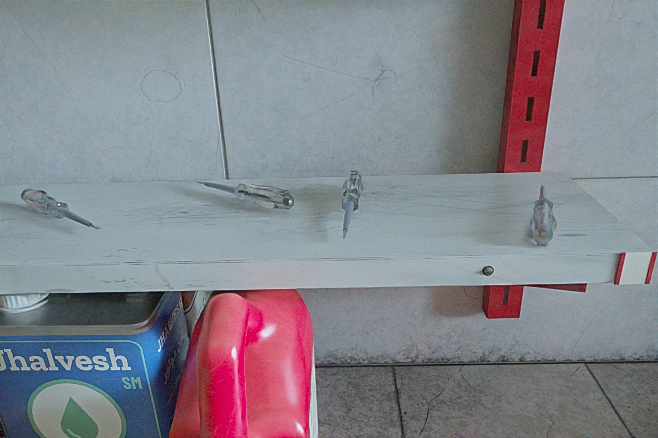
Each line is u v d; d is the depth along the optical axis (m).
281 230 0.509
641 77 0.613
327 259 0.456
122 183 0.642
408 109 0.633
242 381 0.398
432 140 0.648
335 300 0.746
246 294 0.502
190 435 0.446
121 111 0.638
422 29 0.595
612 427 0.673
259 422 0.444
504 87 0.620
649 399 0.715
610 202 0.679
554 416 0.692
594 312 0.748
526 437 0.662
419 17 0.590
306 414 0.469
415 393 0.738
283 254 0.464
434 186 0.602
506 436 0.665
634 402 0.710
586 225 0.498
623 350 0.775
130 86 0.626
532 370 0.773
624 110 0.630
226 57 0.611
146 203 0.581
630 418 0.685
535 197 0.564
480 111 0.632
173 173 0.670
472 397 0.727
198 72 0.618
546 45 0.575
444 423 0.687
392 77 0.617
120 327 0.464
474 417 0.695
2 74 0.622
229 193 0.601
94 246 0.490
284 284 0.467
